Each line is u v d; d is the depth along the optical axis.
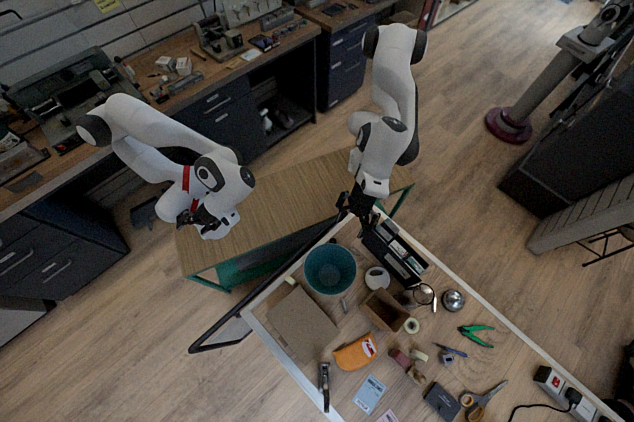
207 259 1.143
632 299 1.656
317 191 1.299
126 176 1.901
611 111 1.214
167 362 1.504
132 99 0.668
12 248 1.105
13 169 1.017
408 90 0.678
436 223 1.923
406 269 0.810
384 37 0.673
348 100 2.507
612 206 1.261
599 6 3.588
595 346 1.528
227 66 1.347
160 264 1.778
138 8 1.270
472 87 2.630
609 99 1.191
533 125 2.396
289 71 2.085
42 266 1.279
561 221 1.632
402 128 0.570
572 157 1.491
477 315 0.875
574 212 1.568
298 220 1.229
